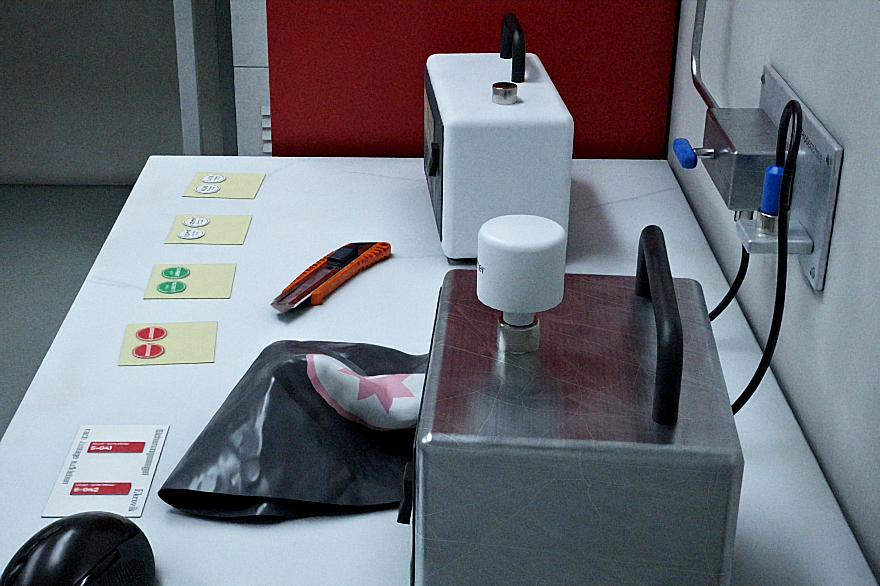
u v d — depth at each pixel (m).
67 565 0.735
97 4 3.697
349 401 0.896
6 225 3.631
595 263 1.210
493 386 0.673
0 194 3.834
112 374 1.014
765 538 0.837
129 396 0.984
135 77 3.783
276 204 1.328
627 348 0.712
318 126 1.463
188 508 0.849
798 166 0.963
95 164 3.887
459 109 1.162
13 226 3.625
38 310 3.171
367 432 0.912
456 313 0.746
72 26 3.721
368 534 0.835
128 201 1.329
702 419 0.647
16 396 2.808
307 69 1.436
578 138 1.473
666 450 0.624
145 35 3.734
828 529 0.847
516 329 0.699
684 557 0.643
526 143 1.155
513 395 0.665
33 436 0.933
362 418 0.903
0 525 0.839
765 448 0.932
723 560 0.643
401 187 1.374
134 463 0.902
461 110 1.159
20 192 3.850
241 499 0.862
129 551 0.760
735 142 0.983
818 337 0.934
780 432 0.951
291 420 0.870
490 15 1.415
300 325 1.091
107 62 3.764
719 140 1.012
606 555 0.646
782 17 1.030
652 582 0.650
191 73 3.053
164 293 1.140
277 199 1.340
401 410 0.890
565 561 0.649
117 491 0.870
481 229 0.687
